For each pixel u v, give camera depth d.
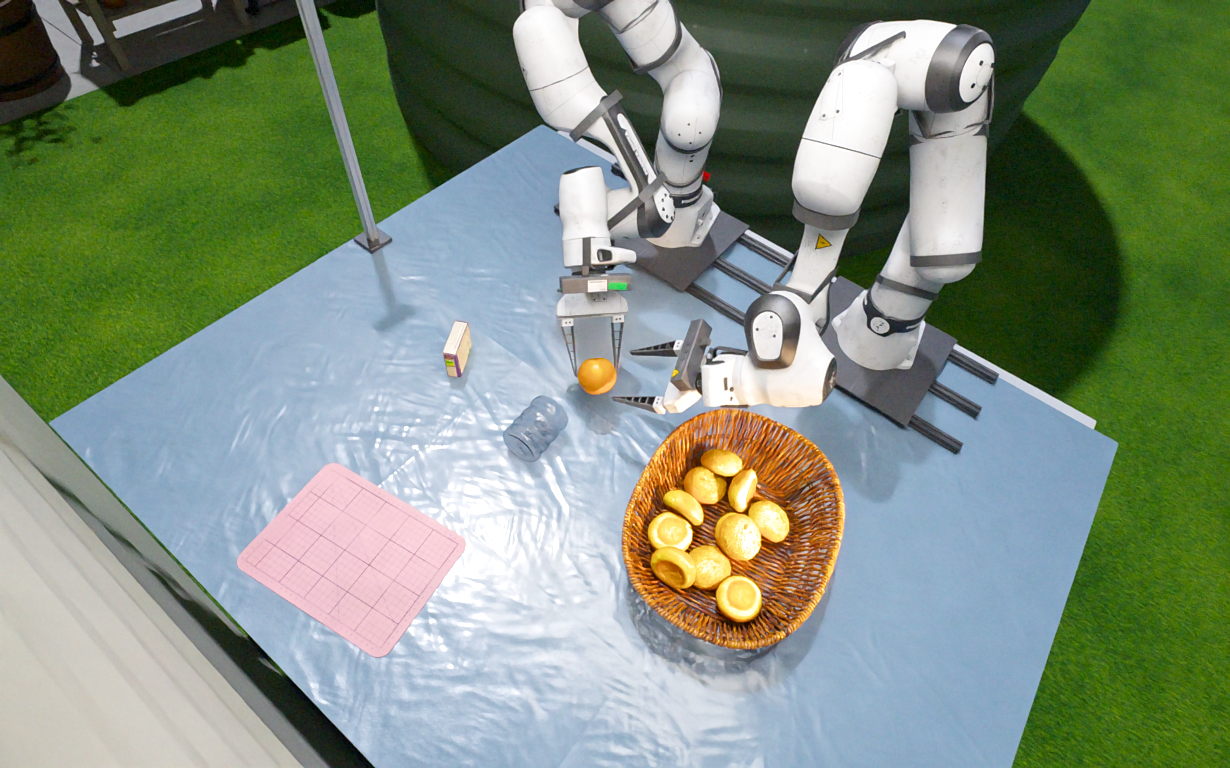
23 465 1.139
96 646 0.622
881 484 1.230
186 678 0.839
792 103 2.233
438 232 1.519
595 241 1.147
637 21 1.137
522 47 1.060
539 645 1.005
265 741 0.925
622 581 1.075
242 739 0.813
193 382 1.222
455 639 0.998
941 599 1.108
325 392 1.236
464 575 1.057
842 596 1.095
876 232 2.833
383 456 1.169
